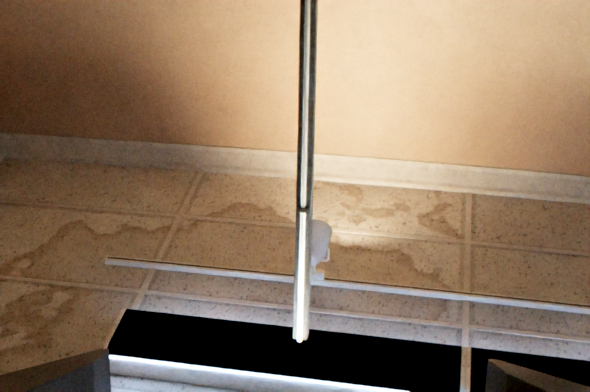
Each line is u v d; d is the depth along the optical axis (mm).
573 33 4349
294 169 4925
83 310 4102
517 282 4079
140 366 3703
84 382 167
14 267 4405
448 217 4533
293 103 4839
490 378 174
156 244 4488
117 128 5144
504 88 4533
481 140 4660
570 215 4492
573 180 4596
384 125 4760
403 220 4533
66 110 5179
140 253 4434
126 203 4813
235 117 4949
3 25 5080
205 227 4583
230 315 4010
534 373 161
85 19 4951
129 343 3737
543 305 3911
